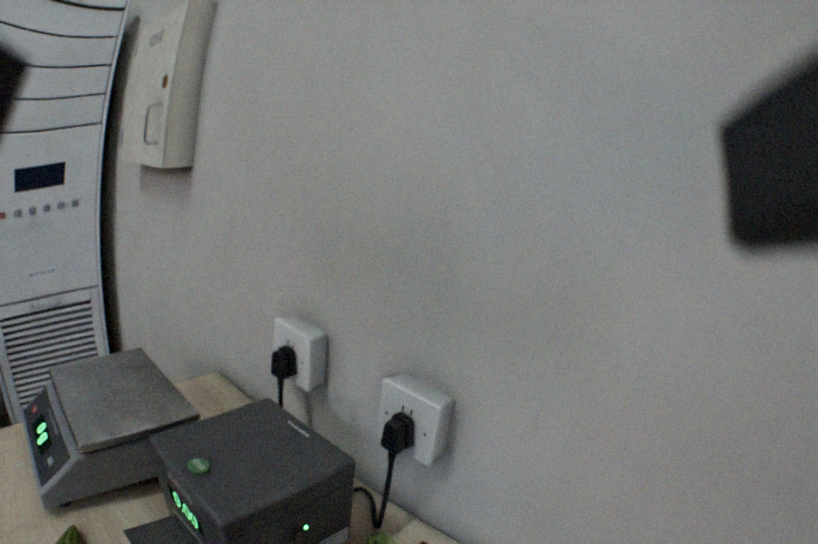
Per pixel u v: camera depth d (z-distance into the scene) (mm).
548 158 441
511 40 440
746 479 322
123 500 518
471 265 517
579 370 450
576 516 465
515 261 482
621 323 416
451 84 496
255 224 771
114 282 1433
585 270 434
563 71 412
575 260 439
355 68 582
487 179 488
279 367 672
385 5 534
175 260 1014
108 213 1408
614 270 414
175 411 602
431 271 553
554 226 448
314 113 643
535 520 502
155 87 858
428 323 566
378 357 628
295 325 698
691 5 300
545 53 420
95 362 666
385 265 597
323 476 483
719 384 350
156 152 863
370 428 661
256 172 751
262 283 780
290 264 722
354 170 608
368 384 649
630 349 412
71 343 1266
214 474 447
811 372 279
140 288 1223
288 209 707
